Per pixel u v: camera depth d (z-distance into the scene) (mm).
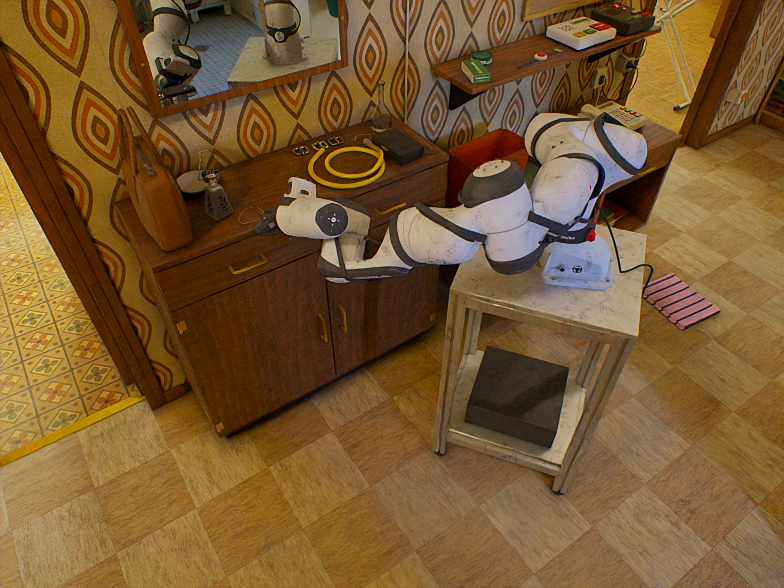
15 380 2179
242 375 1775
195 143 1580
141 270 1721
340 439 2001
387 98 1867
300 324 1789
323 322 1796
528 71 1857
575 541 1752
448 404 1735
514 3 1936
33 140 1337
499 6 1906
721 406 2102
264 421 2052
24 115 1296
